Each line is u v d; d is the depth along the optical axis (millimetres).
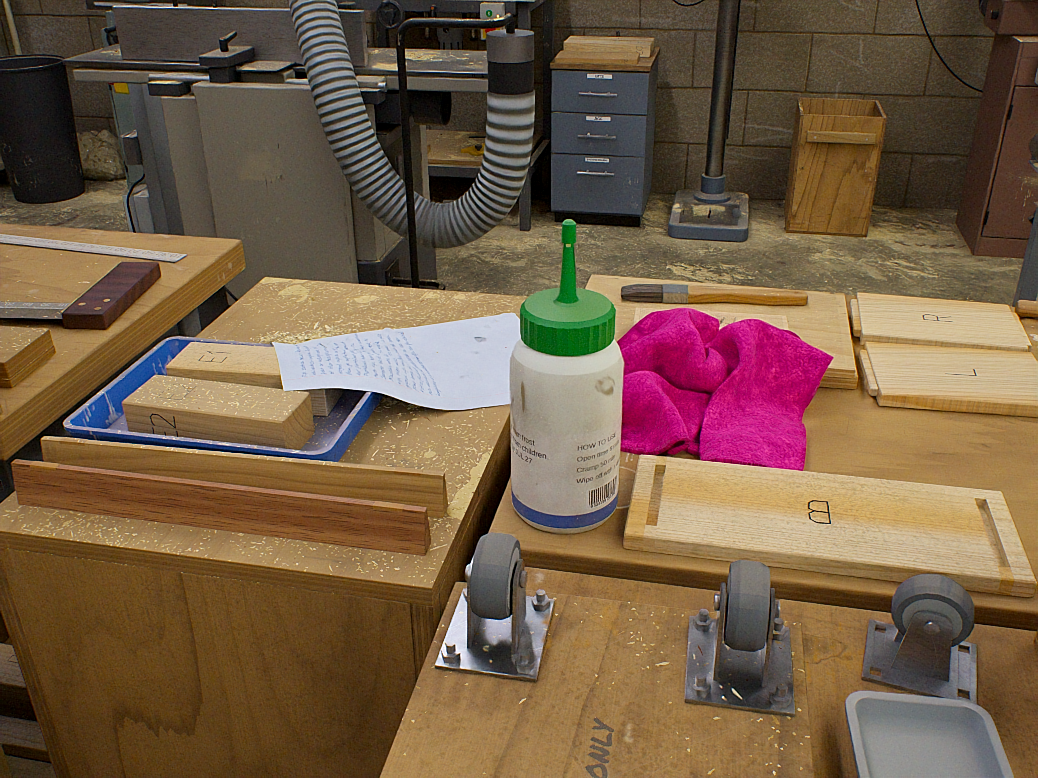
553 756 518
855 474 866
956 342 1067
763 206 4094
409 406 979
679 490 820
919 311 1137
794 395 951
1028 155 3374
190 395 903
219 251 1231
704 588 758
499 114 2020
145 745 896
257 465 827
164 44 2336
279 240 2350
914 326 1101
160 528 804
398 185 2148
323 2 2069
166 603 803
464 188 4353
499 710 546
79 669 865
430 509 813
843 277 3397
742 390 940
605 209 3828
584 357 725
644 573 763
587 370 725
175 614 807
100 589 811
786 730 532
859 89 3901
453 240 2167
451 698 554
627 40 3773
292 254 2360
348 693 808
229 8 2264
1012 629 691
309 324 1156
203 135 2263
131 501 811
